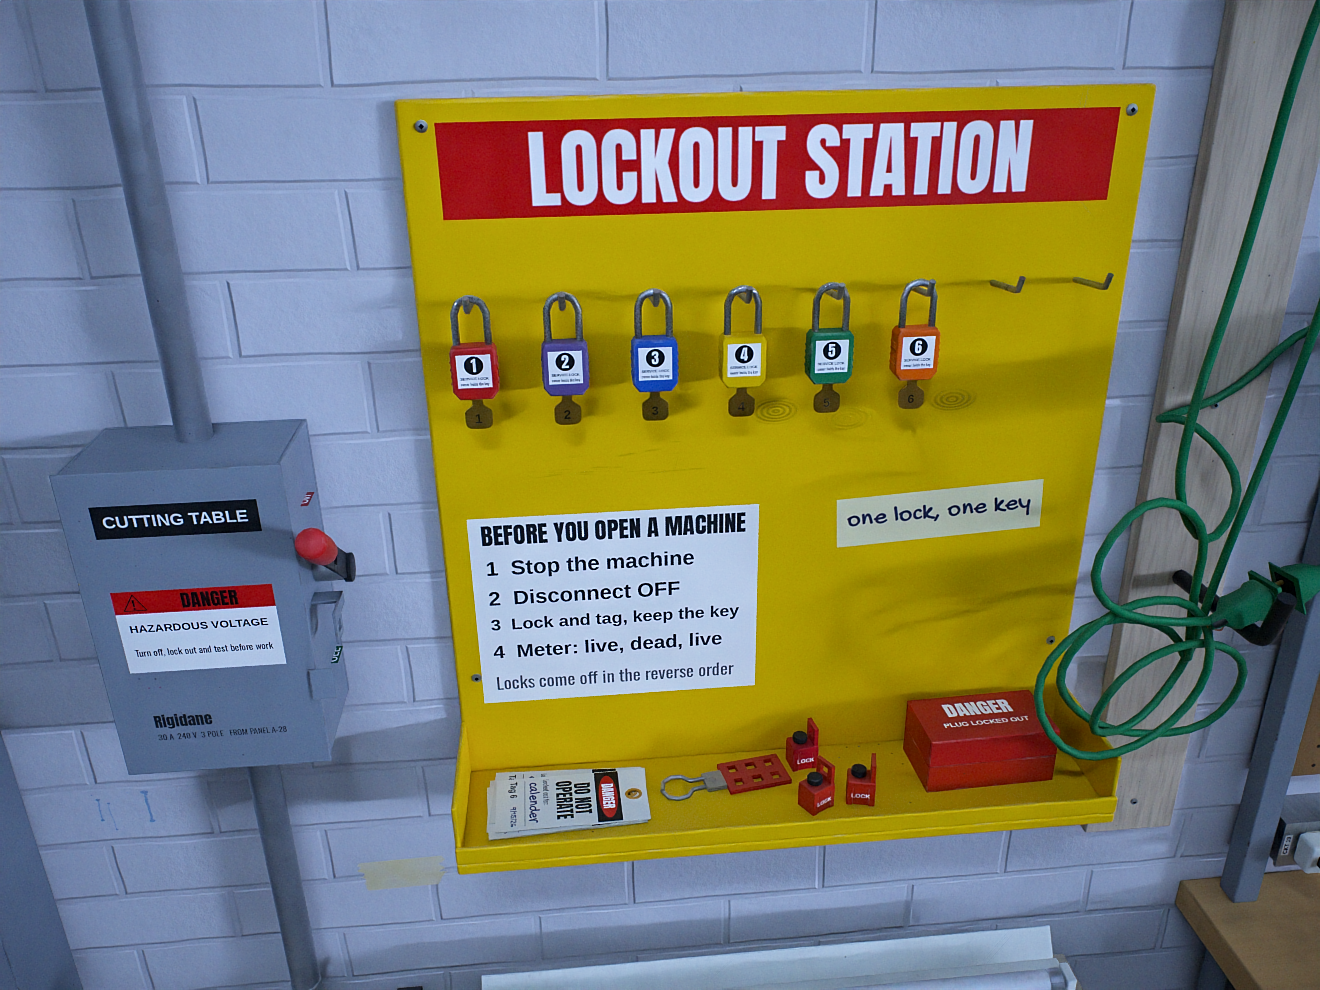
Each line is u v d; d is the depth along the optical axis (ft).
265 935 3.928
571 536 3.354
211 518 2.862
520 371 3.126
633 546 3.390
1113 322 3.244
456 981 4.110
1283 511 3.620
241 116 2.815
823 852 4.029
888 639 3.626
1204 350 3.278
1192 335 3.255
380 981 4.072
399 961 4.041
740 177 2.964
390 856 3.839
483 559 3.357
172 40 2.728
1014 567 3.560
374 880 3.874
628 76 2.868
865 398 3.265
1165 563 3.576
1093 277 3.181
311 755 3.194
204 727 3.120
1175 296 3.244
